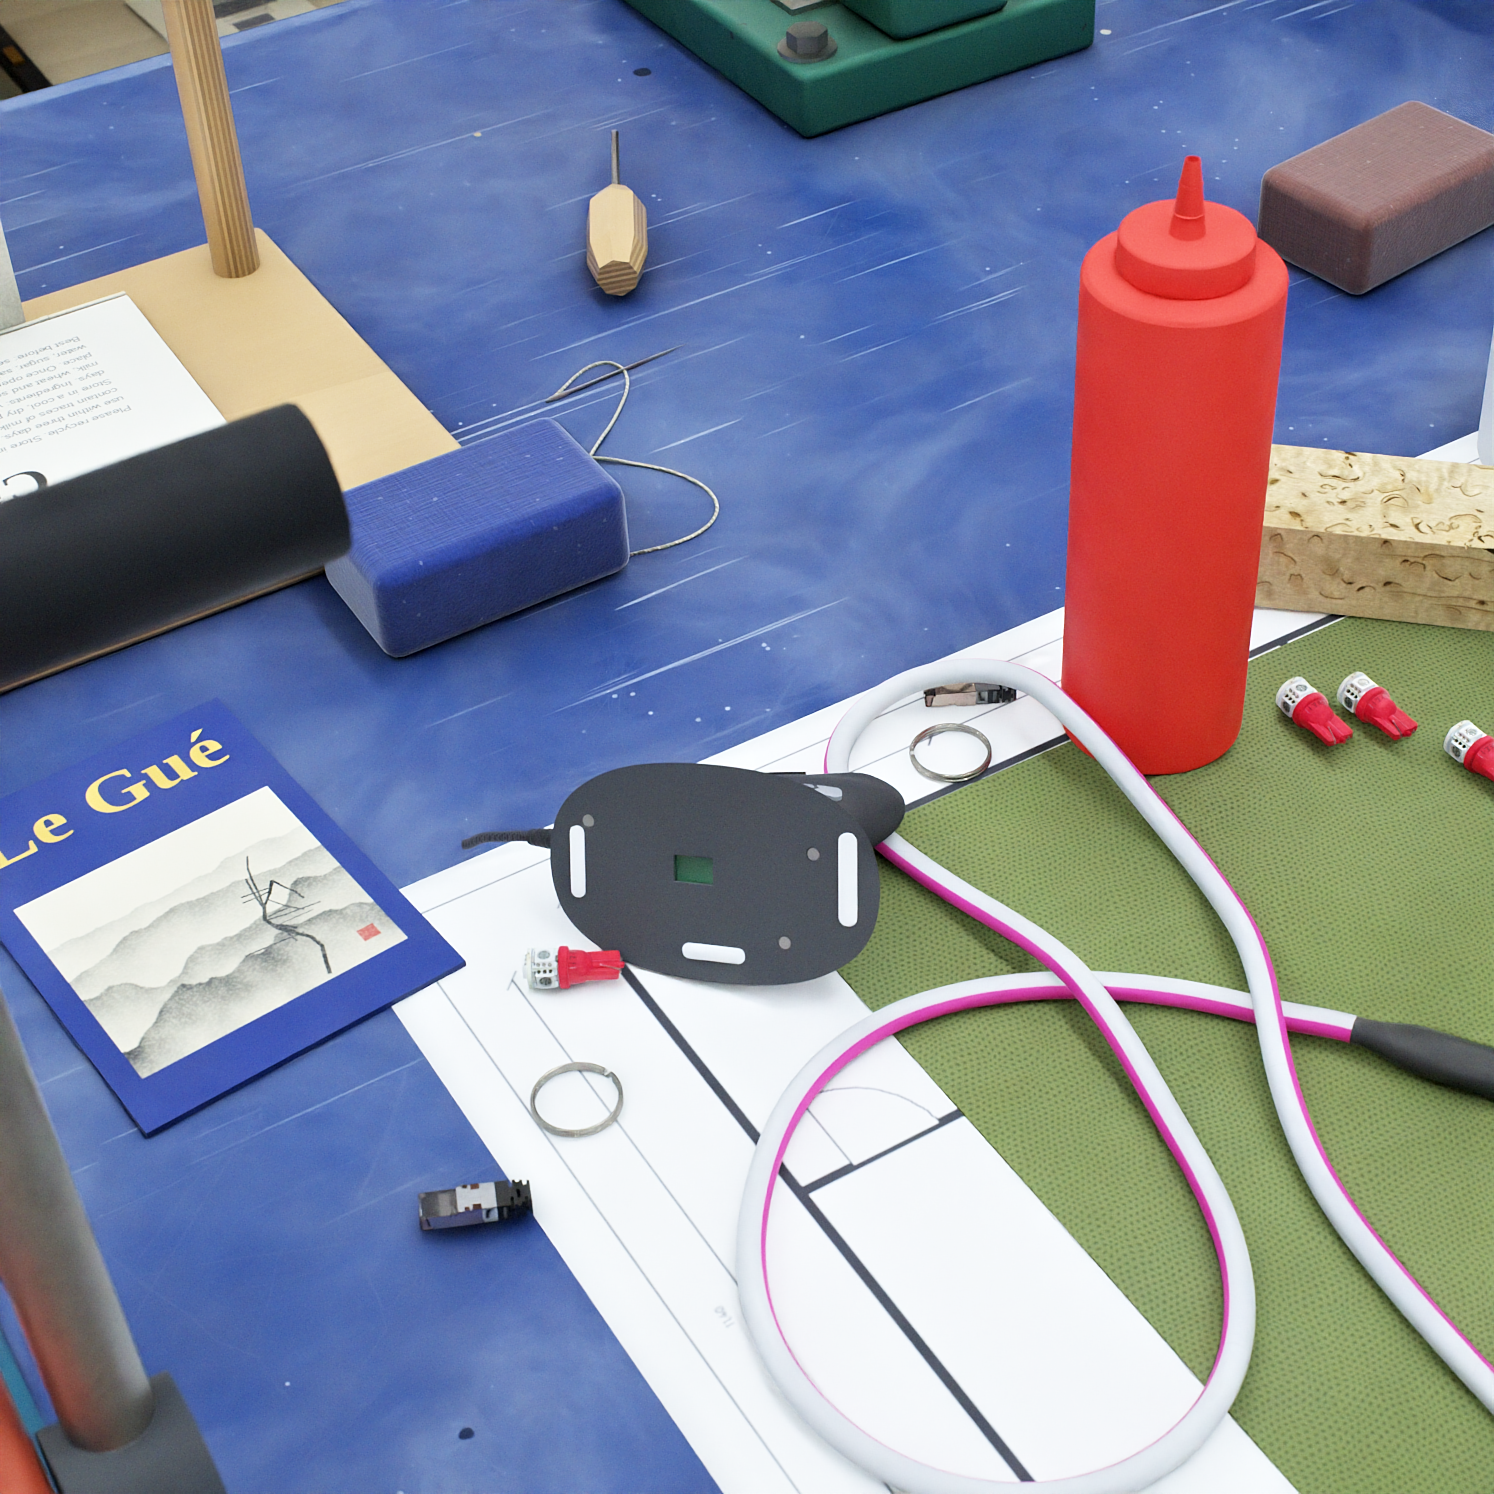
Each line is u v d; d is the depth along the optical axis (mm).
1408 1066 682
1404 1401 612
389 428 904
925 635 835
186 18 915
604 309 990
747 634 839
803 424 927
